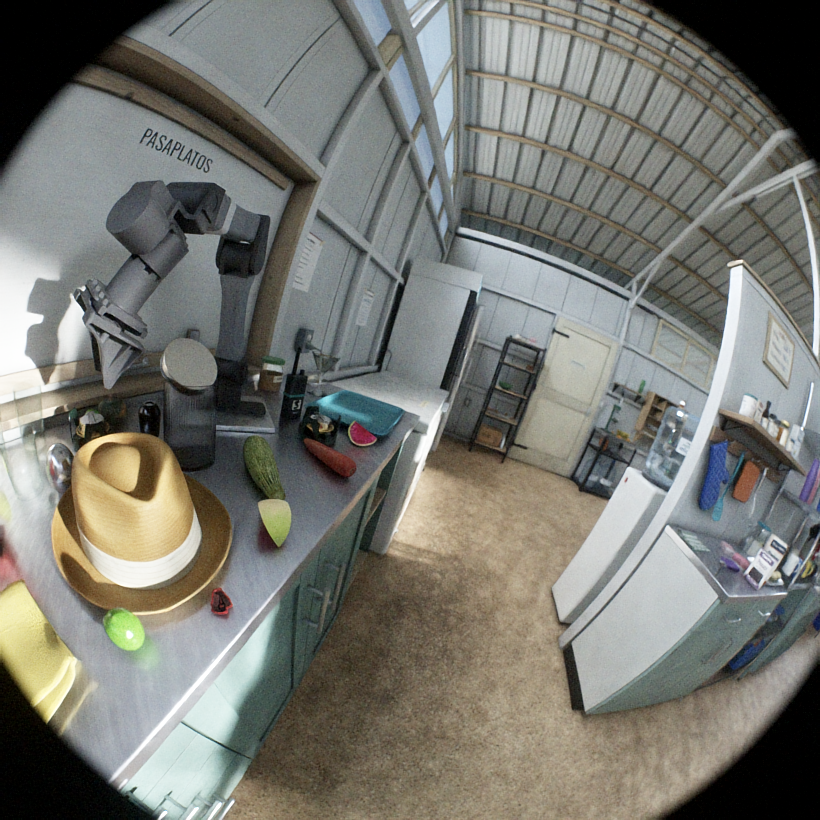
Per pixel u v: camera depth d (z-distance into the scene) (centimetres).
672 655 44.6
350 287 152.5
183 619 17.6
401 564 149.4
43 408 23.7
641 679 48.9
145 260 19.3
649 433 339.8
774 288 127.4
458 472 297.0
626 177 173.1
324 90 56.0
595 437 367.5
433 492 241.5
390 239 177.9
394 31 49.1
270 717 41.1
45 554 10.6
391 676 82.0
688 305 286.8
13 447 14.8
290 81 42.5
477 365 385.0
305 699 62.3
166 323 59.5
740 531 70.7
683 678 45.3
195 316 69.2
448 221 308.5
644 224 216.7
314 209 87.9
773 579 35.1
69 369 32.3
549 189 246.9
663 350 426.4
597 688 64.1
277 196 76.9
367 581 130.2
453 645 103.1
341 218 107.2
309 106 57.0
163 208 16.9
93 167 16.1
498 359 377.1
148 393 53.6
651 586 73.1
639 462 357.2
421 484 249.3
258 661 30.2
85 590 11.8
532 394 370.3
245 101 34.7
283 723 49.8
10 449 13.9
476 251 350.8
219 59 18.9
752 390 61.0
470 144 224.3
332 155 78.7
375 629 103.4
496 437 366.6
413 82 91.3
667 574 67.9
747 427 54.6
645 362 327.4
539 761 43.3
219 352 54.5
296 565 31.5
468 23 69.6
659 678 47.4
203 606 20.3
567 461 375.1
